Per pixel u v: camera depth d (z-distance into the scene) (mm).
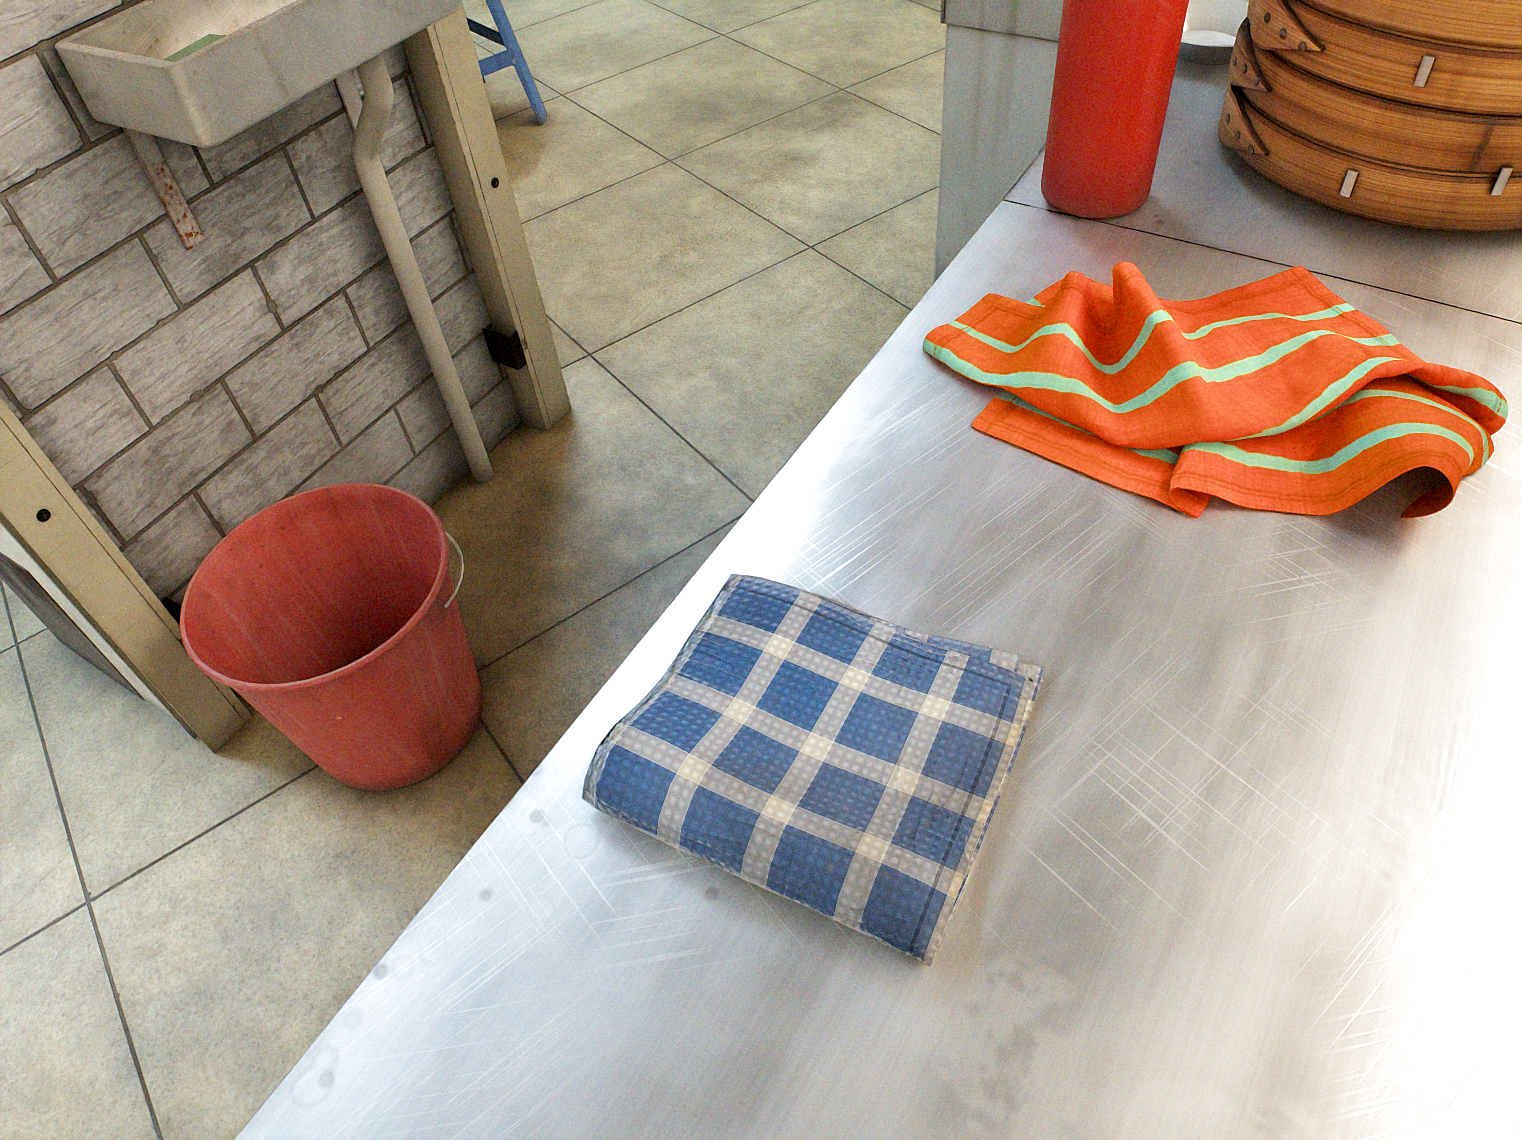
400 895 1152
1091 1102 270
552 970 306
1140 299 441
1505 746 327
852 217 2029
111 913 1162
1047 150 550
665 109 2427
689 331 1818
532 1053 290
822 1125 272
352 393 1361
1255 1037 276
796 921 310
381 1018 300
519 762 1257
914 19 2675
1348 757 330
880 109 2336
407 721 1146
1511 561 377
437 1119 280
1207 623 370
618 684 374
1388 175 499
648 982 302
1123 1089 271
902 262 1909
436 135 1311
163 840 1222
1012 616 380
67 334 1010
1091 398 438
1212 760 334
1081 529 406
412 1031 297
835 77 2470
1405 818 314
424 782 1248
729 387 1704
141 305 1067
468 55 1256
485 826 1202
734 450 1600
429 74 1240
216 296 1139
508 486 1589
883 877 300
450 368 1440
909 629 380
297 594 1258
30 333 978
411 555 1258
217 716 1284
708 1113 276
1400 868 304
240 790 1261
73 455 1059
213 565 1145
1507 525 389
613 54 2679
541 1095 283
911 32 2618
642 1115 277
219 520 1249
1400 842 309
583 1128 276
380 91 1099
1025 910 306
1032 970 294
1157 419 425
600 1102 280
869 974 298
